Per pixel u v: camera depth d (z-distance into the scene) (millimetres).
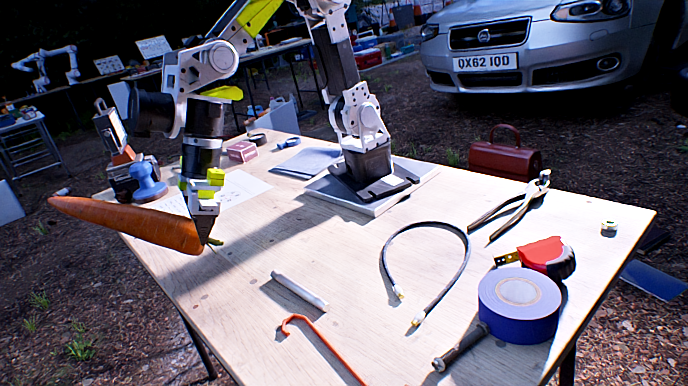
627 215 600
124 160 1078
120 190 1036
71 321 2003
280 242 728
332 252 668
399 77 5615
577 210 637
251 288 623
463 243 620
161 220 610
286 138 1290
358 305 543
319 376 452
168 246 617
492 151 2258
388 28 10971
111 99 8355
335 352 471
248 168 1109
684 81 2679
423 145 3186
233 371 483
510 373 409
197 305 610
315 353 483
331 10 669
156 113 538
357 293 565
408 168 865
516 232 618
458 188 778
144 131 552
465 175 820
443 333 472
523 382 397
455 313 496
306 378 453
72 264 2548
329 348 481
